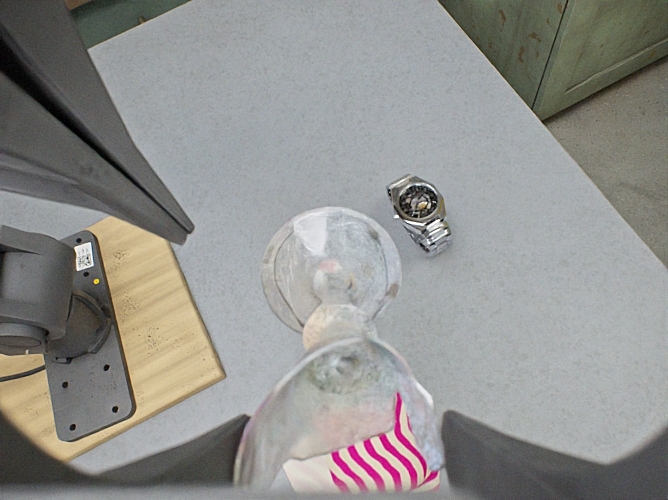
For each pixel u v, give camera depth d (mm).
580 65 1245
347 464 471
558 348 490
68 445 492
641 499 57
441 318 513
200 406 507
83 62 140
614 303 499
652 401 464
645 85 1489
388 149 591
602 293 504
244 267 557
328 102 625
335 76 638
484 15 1320
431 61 630
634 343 484
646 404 463
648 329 487
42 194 178
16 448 51
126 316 534
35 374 522
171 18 706
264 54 664
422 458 456
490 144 579
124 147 156
